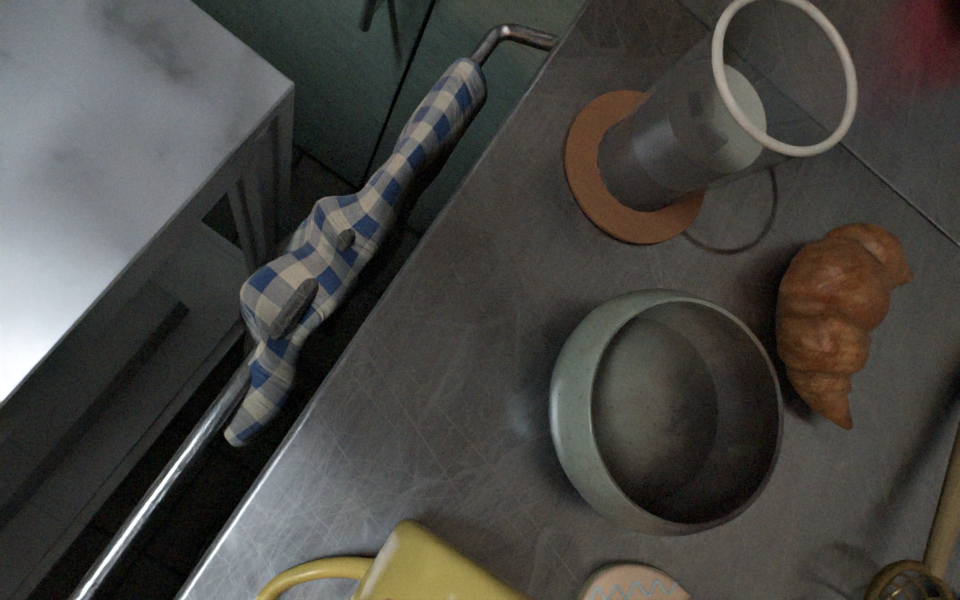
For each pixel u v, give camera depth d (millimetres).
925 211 448
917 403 420
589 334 309
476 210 345
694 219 387
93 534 1002
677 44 403
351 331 1170
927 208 449
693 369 363
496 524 323
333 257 367
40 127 322
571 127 367
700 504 339
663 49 399
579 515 337
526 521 328
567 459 304
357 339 316
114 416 903
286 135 423
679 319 358
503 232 348
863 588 385
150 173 335
